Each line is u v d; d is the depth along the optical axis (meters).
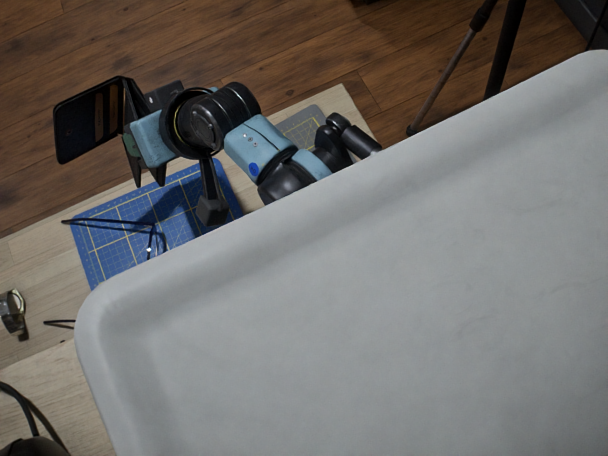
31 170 1.932
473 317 0.268
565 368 0.256
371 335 0.267
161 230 1.053
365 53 2.059
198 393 0.259
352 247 0.284
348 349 0.265
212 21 2.136
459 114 0.305
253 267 0.281
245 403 0.256
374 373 0.260
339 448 0.247
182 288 0.275
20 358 0.969
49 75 2.076
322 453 0.247
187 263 0.279
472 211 0.288
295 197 0.290
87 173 1.921
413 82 2.008
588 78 0.310
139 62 2.081
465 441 0.246
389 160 0.296
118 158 1.939
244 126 0.649
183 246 0.283
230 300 0.275
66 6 2.193
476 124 0.302
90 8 2.184
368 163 0.296
